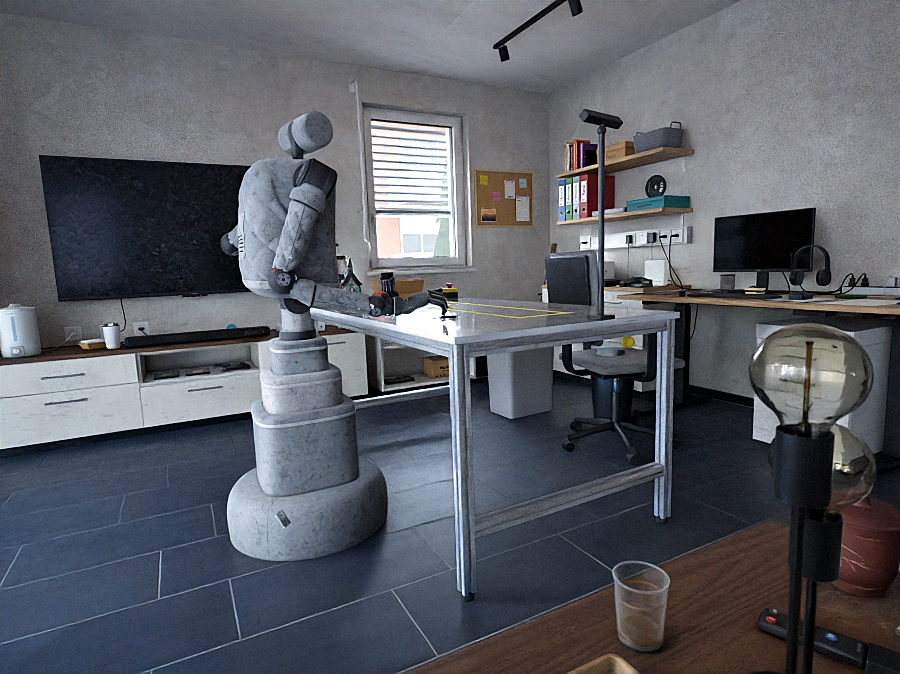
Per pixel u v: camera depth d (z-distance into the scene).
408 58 3.735
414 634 1.343
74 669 1.265
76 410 2.881
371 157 4.029
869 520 0.770
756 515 1.893
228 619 1.427
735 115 3.154
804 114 2.818
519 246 4.651
